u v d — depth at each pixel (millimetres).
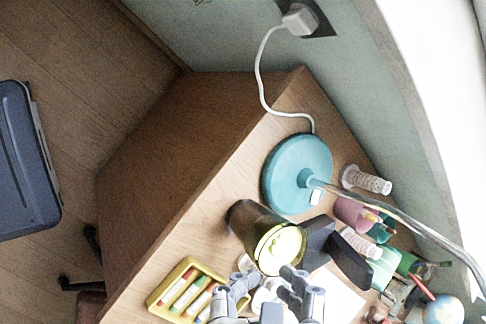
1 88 663
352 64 402
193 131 663
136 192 679
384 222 664
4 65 806
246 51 612
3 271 947
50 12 835
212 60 809
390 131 479
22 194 719
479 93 399
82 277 1120
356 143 598
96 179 1044
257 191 507
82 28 903
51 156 961
